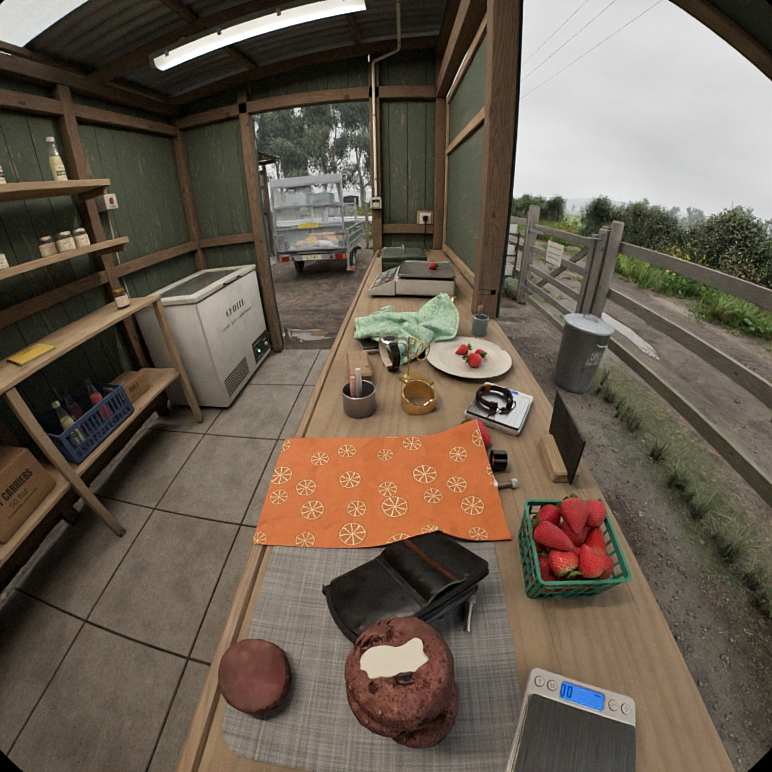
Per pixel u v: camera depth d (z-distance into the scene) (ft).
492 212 2.625
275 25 3.239
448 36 4.124
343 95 5.428
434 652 0.482
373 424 1.790
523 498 1.303
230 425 6.207
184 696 2.191
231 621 0.855
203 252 7.649
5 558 2.040
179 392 6.360
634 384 7.221
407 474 1.460
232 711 0.614
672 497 4.155
